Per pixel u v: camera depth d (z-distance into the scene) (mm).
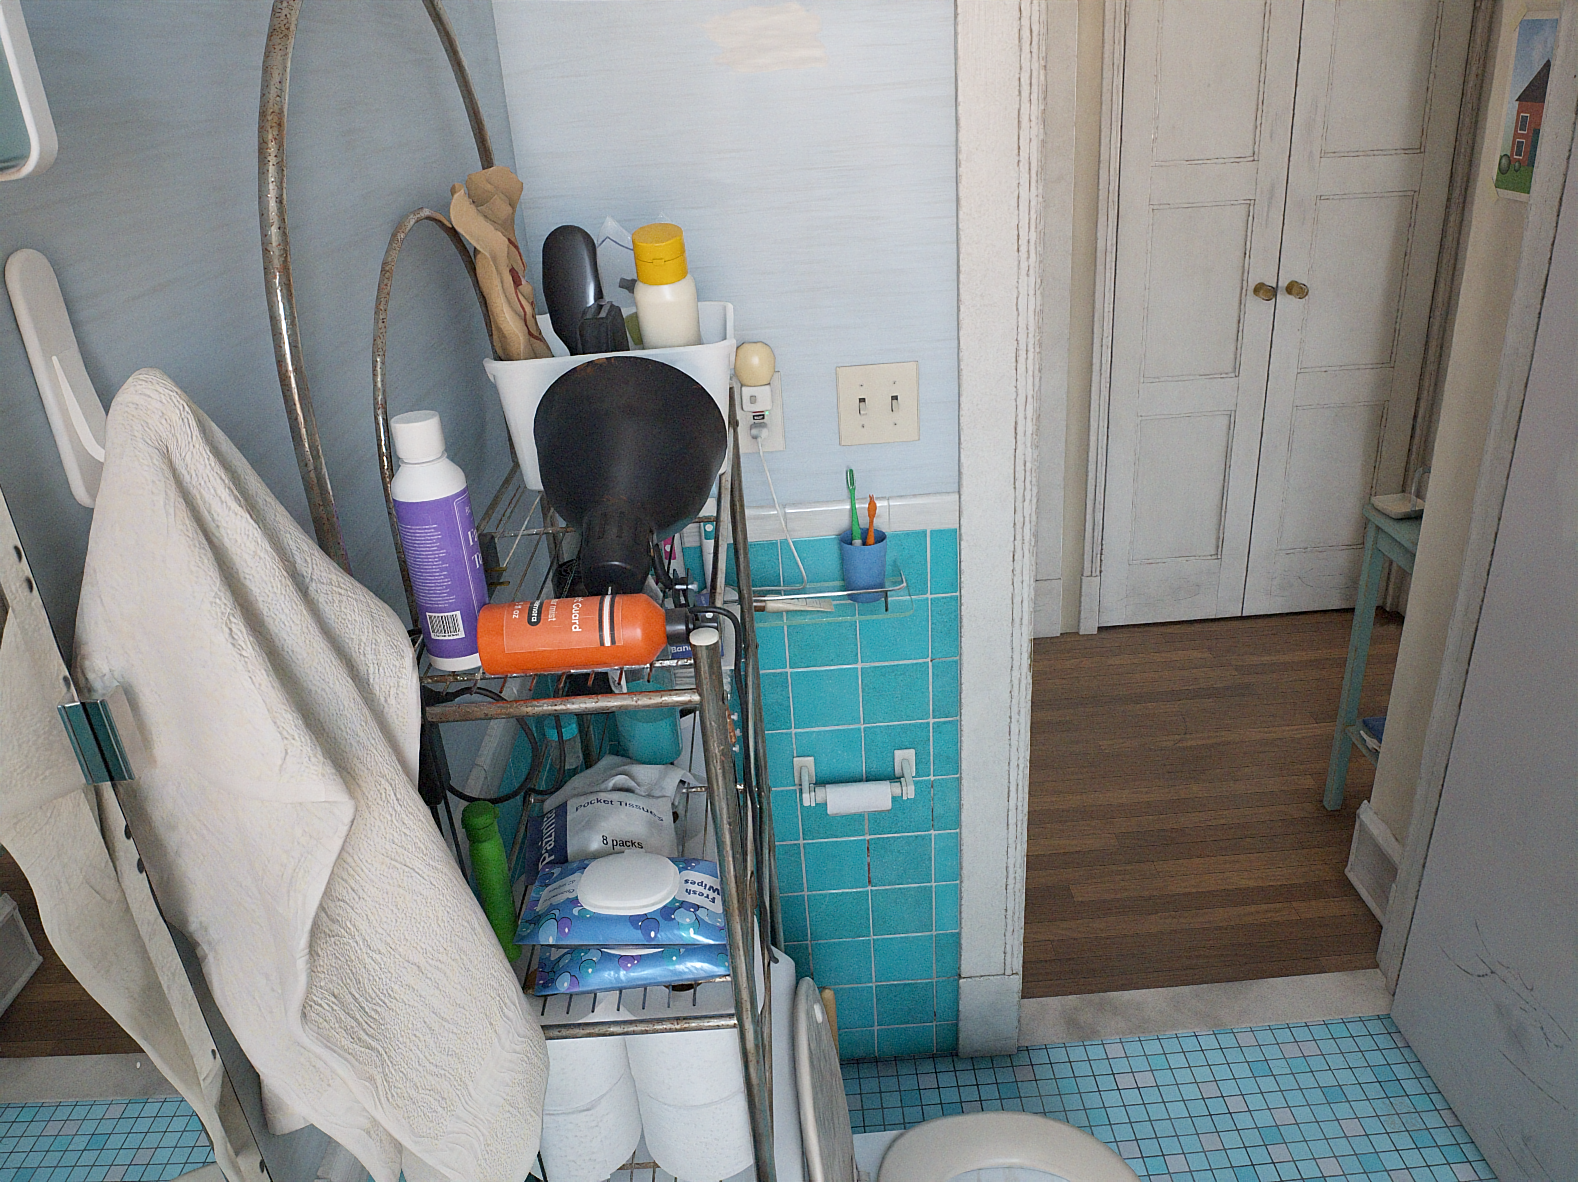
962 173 1467
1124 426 3353
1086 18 2882
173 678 490
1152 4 2871
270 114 662
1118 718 3164
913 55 1423
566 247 1237
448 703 1031
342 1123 587
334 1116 583
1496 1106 1796
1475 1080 1853
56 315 484
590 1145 997
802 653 1774
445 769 899
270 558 526
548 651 776
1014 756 1848
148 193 577
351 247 864
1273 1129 1940
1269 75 2949
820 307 1556
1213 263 3163
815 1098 1207
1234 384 3307
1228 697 3222
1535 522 1613
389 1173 622
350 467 835
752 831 1113
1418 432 3365
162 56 597
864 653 1777
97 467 508
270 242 657
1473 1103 1862
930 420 1628
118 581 473
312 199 793
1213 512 3485
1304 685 3250
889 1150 1496
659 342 1076
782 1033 1283
